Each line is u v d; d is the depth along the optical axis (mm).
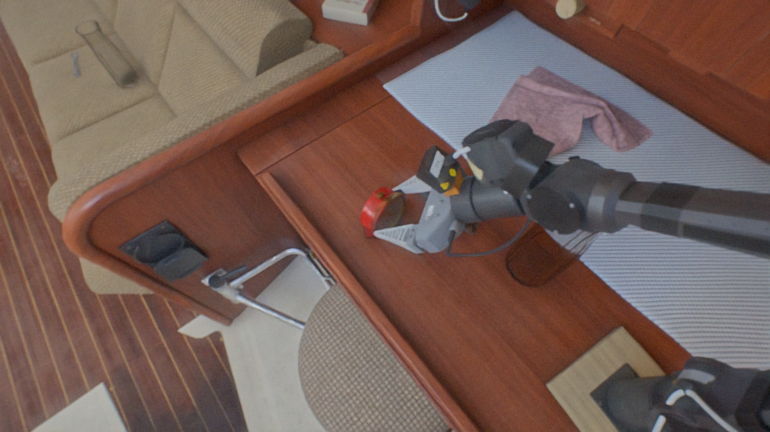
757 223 213
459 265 578
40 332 1214
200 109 697
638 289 558
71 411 1100
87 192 569
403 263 580
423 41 836
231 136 650
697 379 360
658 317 537
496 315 539
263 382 1133
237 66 926
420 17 766
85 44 1346
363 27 818
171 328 1222
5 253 1354
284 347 1137
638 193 277
